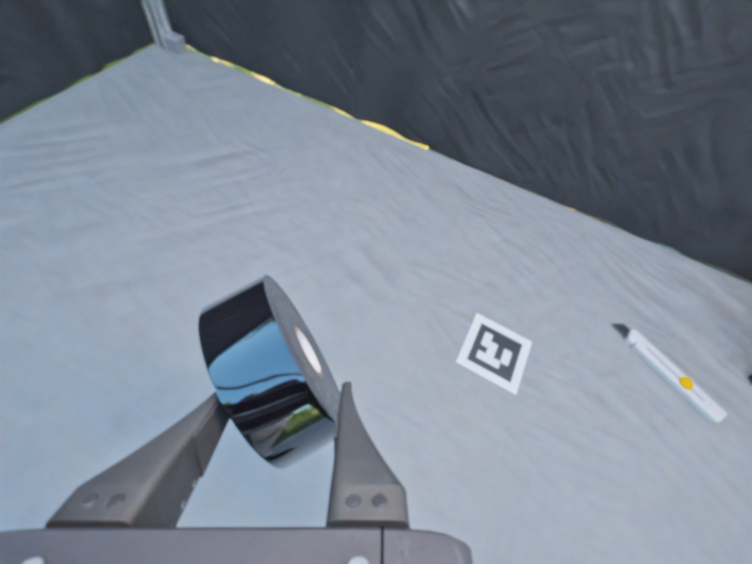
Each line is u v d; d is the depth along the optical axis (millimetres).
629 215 662
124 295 466
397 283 540
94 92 660
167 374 423
